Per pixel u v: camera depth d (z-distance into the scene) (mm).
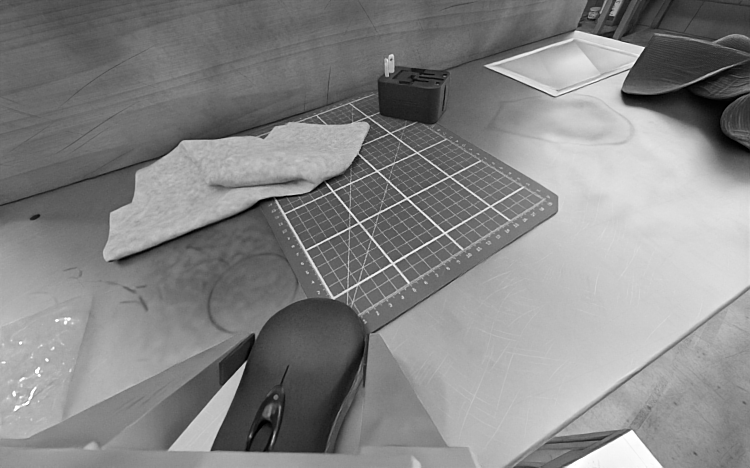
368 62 360
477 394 146
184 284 207
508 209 223
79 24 232
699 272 178
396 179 259
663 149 259
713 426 812
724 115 261
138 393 93
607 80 354
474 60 431
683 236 197
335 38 324
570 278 183
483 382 149
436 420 140
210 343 176
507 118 316
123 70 263
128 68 263
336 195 252
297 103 355
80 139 283
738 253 185
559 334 161
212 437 144
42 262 234
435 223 220
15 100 245
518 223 213
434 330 169
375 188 253
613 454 239
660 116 293
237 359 133
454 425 138
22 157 273
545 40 461
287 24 295
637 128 283
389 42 355
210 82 299
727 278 174
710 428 809
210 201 255
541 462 353
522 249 201
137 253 231
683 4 2132
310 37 312
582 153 265
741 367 899
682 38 309
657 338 156
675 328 158
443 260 197
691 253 188
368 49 349
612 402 869
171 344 178
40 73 241
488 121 316
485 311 174
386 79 309
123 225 248
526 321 168
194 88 296
